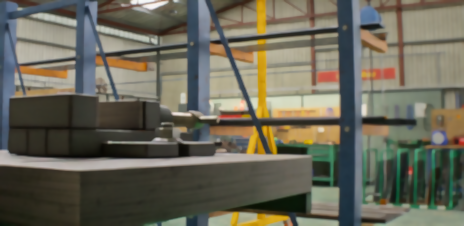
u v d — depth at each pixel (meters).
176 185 0.344
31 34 14.779
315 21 15.765
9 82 3.152
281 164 0.464
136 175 0.313
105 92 16.432
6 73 3.136
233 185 0.399
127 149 0.432
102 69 16.955
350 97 1.869
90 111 0.441
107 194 0.294
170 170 0.339
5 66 3.131
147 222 0.320
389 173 7.993
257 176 0.429
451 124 8.668
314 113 11.657
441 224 5.689
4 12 3.142
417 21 13.883
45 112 0.442
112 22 17.212
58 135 0.431
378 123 1.910
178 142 0.473
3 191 0.318
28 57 14.696
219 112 13.200
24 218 0.305
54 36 15.437
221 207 0.385
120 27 18.034
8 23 3.133
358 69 1.902
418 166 7.426
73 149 0.425
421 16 13.816
